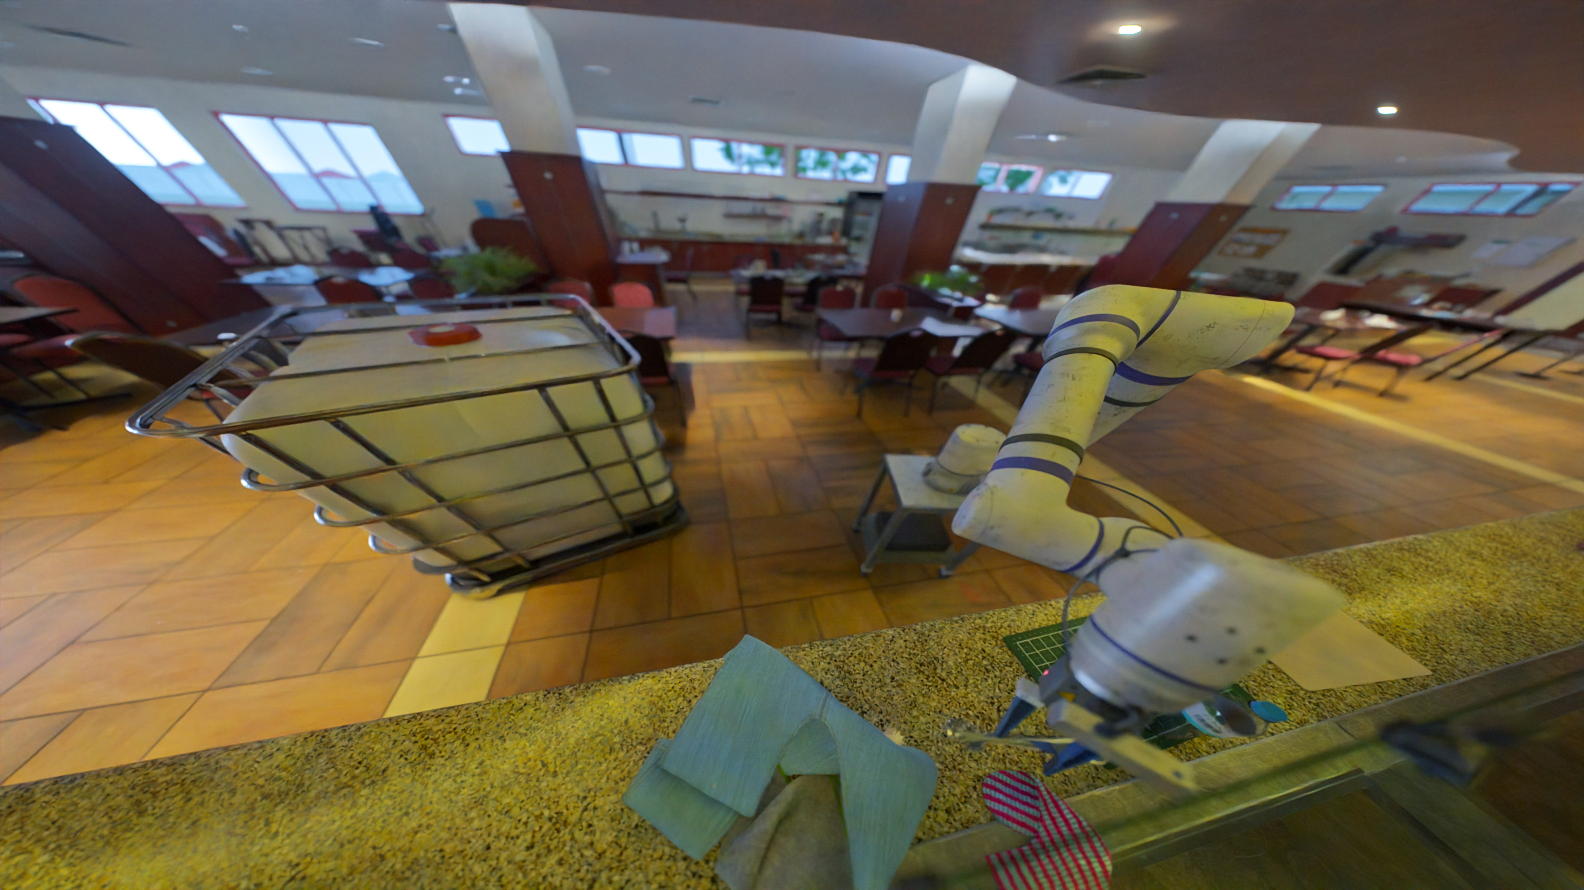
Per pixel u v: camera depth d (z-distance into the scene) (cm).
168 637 135.7
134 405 264.0
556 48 303.6
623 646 141.0
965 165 343.8
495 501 122.0
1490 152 473.2
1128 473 253.5
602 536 164.7
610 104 491.8
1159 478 250.4
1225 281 858.1
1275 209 872.8
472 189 635.2
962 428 116.2
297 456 86.1
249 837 44.7
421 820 46.6
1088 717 31.7
